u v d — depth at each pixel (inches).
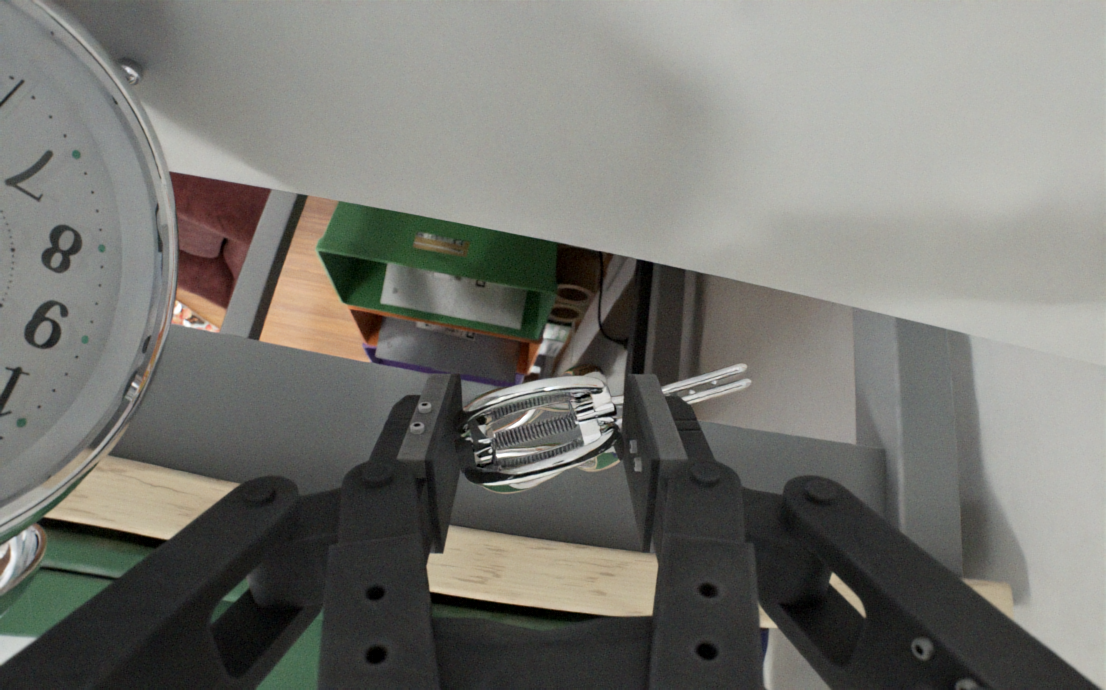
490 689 2.36
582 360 83.43
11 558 4.50
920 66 4.14
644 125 5.35
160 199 4.62
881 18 3.82
